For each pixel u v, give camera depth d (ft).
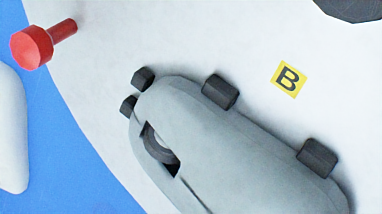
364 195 0.922
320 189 0.912
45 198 1.554
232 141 0.941
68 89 1.210
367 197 0.920
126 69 1.107
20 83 1.451
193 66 1.021
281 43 0.916
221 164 0.926
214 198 0.931
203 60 1.006
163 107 0.992
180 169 0.974
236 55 0.967
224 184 0.918
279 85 0.940
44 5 1.170
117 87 1.134
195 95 0.995
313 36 0.884
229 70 0.984
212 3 0.960
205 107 0.979
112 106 1.157
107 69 1.133
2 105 1.431
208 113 0.971
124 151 1.179
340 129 0.908
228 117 0.977
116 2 1.068
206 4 0.967
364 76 0.861
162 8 1.017
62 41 1.175
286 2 0.890
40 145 1.494
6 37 1.433
